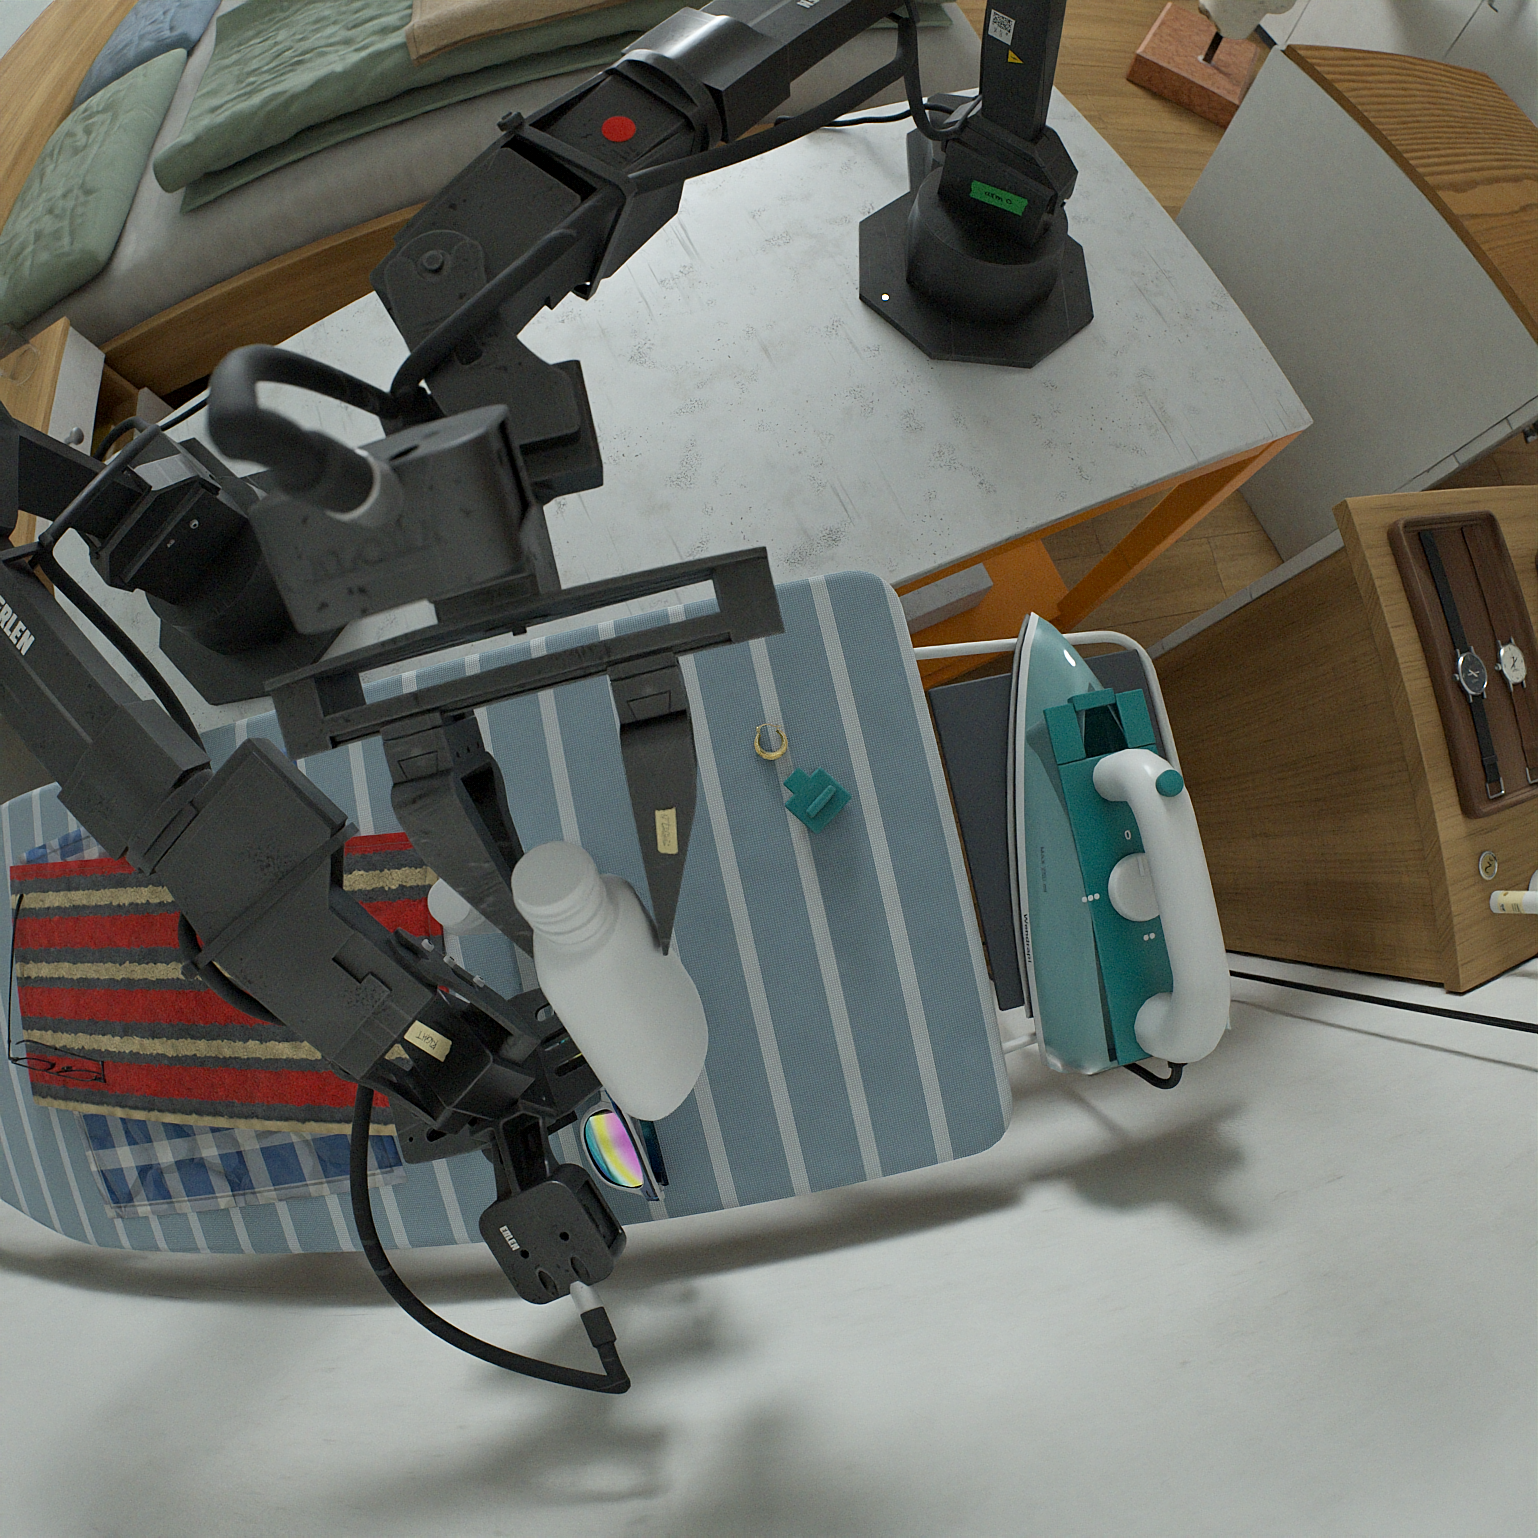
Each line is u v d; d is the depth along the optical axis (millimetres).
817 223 634
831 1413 309
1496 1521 103
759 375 618
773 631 228
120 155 887
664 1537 237
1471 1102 389
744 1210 576
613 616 599
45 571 234
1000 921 504
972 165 500
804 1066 481
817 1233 511
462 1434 317
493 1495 267
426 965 280
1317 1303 279
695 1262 499
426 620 599
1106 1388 278
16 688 218
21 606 213
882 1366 340
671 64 195
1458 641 578
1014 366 618
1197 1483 203
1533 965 549
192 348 1156
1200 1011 362
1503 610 584
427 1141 358
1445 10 804
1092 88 1546
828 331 622
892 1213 518
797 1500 252
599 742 499
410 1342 418
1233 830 945
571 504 608
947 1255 440
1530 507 602
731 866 492
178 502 449
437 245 191
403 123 985
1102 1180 484
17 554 215
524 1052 317
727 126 220
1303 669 740
